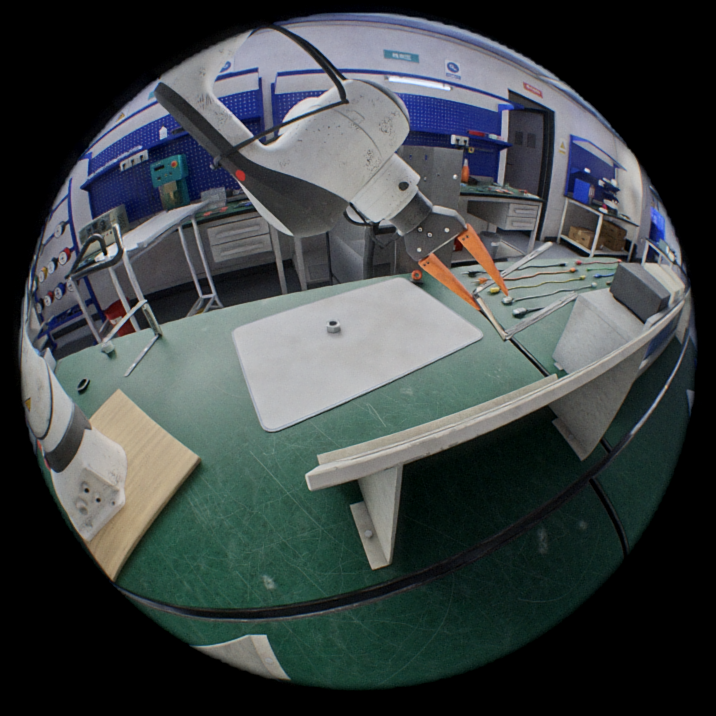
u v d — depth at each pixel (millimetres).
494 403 426
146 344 611
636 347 105
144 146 1484
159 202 1879
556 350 518
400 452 75
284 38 1224
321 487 69
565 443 378
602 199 3201
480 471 364
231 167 194
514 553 266
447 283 425
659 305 306
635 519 228
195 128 160
